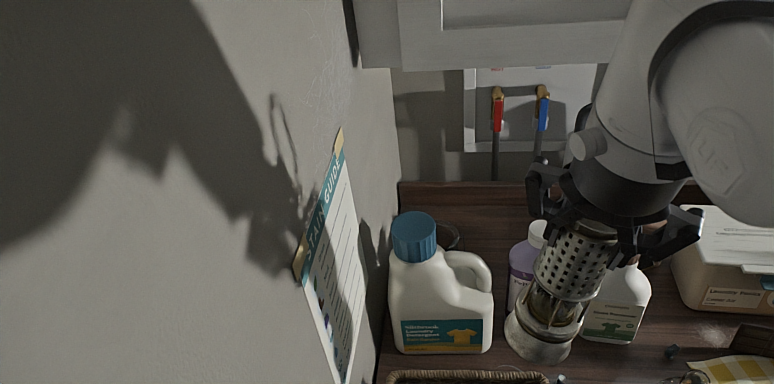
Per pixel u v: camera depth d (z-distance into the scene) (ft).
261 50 1.249
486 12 2.044
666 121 0.882
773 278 2.482
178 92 0.885
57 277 0.620
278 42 1.363
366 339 2.561
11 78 0.558
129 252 0.754
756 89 0.616
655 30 0.782
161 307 0.832
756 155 0.611
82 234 0.661
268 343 1.285
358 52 2.398
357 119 2.369
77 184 0.653
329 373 1.860
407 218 2.396
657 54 0.761
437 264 2.414
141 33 0.784
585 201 1.268
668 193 1.070
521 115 3.506
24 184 0.574
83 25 0.664
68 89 0.639
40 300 0.595
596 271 1.596
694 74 0.705
